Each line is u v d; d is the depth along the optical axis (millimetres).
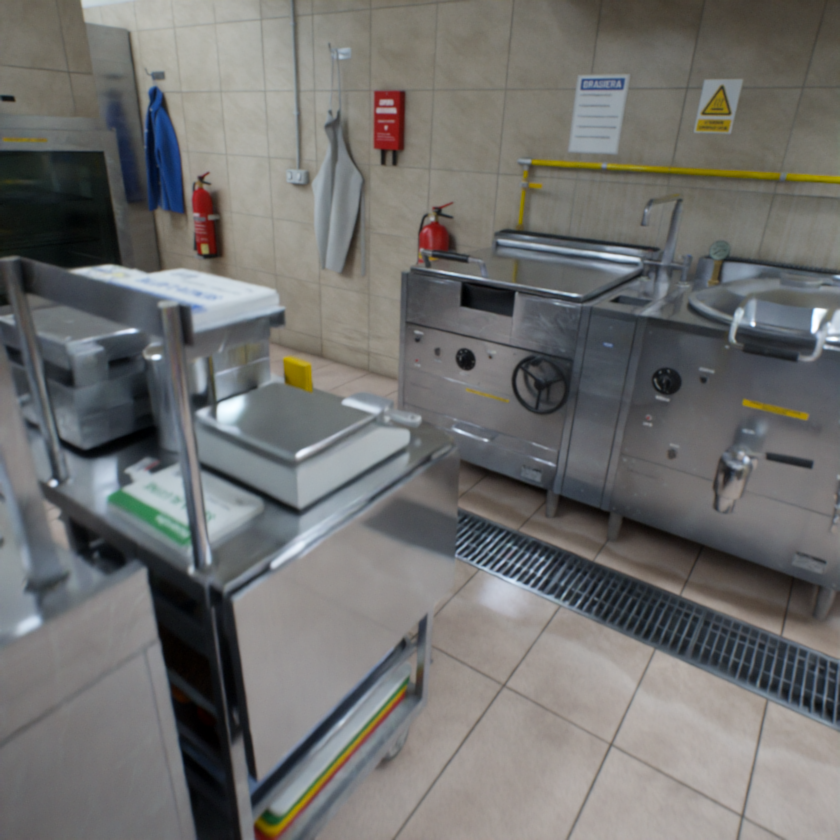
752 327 1880
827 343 1771
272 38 3570
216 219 4365
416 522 1106
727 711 1681
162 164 4334
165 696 753
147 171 4356
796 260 2449
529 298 2199
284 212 3964
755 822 1407
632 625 2227
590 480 2297
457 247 3316
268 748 901
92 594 632
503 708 1664
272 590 822
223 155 4115
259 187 4020
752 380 1863
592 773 1502
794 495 1901
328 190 3642
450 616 1976
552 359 2166
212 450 1000
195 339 692
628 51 2549
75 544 1002
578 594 2113
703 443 2010
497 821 1388
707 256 2537
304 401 1065
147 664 716
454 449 1161
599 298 2182
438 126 3150
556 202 2927
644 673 1795
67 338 1011
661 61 2493
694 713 1671
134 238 4673
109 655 667
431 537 1169
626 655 1852
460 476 2795
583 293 2110
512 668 1791
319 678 968
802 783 1497
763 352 1740
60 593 718
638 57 2535
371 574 1022
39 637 593
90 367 1020
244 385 1307
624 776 1497
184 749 1175
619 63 2582
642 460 2152
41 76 2799
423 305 2476
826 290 1978
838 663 1855
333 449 962
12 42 2674
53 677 617
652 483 2158
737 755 1560
